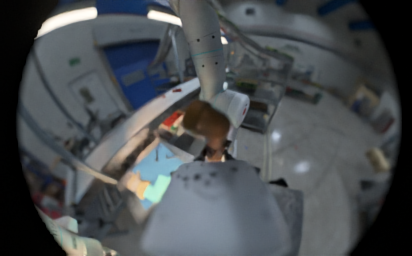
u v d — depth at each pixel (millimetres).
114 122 999
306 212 431
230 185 59
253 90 1376
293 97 2926
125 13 300
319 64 4351
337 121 1445
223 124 89
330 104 2441
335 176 526
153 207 304
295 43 4730
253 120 1725
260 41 6531
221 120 89
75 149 842
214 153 124
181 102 1036
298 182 772
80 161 180
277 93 3223
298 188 711
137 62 2194
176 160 540
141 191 349
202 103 96
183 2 83
